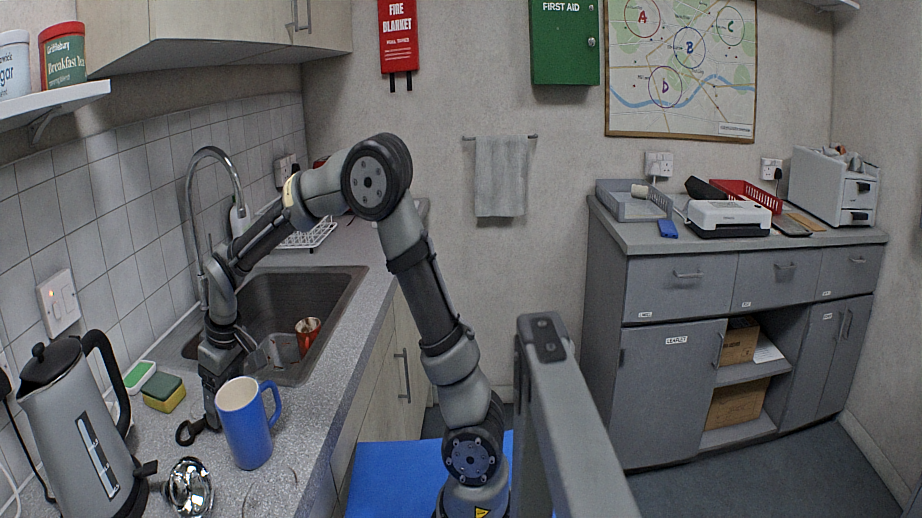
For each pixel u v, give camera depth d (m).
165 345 0.825
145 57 0.639
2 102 0.300
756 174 1.641
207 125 1.069
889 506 0.828
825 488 1.110
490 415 0.512
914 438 0.786
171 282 0.909
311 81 1.762
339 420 0.669
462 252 1.907
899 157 0.970
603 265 1.567
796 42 1.424
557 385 0.204
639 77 1.597
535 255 1.876
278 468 0.541
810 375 1.302
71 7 0.515
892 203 1.039
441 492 0.595
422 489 0.726
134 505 0.407
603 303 1.567
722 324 1.284
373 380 1.024
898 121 0.953
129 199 0.750
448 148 1.788
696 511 1.305
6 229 0.395
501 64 1.670
